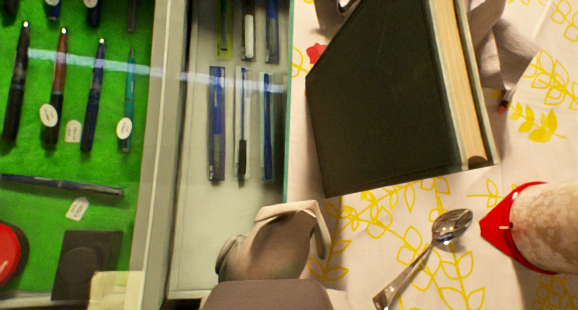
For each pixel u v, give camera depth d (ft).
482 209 1.421
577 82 1.616
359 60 0.909
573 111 1.589
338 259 1.256
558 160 1.536
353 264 1.267
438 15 0.664
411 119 0.736
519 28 1.329
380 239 1.304
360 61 0.904
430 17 0.650
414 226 1.344
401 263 1.310
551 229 1.255
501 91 1.523
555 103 1.575
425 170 0.717
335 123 1.101
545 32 1.616
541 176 1.506
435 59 0.650
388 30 0.775
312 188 1.271
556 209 1.251
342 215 1.283
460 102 0.649
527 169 1.496
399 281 1.259
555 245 1.254
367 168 0.942
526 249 1.364
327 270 1.241
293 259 0.945
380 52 0.813
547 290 1.432
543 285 1.431
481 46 1.371
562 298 1.441
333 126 1.118
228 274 1.056
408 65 0.724
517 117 1.522
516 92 1.539
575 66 1.626
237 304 0.207
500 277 1.395
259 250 0.947
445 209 1.384
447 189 1.399
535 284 1.424
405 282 1.303
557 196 1.274
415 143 0.733
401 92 0.756
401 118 0.768
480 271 1.379
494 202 1.438
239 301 0.212
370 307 1.259
